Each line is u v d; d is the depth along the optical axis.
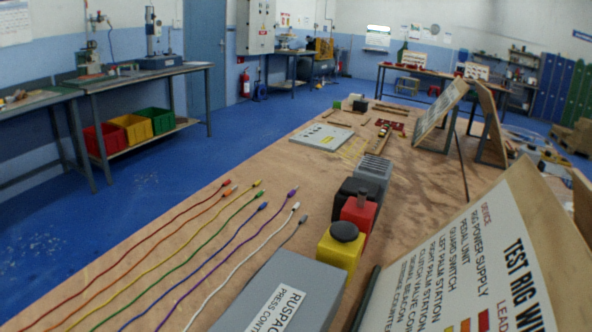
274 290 0.375
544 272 0.173
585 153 3.514
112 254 0.505
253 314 0.336
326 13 7.220
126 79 2.048
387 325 0.329
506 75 6.089
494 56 6.130
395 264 0.458
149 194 2.126
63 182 2.158
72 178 2.235
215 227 0.620
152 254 0.523
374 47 7.706
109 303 0.400
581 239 0.156
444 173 0.926
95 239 1.588
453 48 6.692
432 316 0.267
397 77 7.427
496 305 0.198
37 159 2.034
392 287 0.403
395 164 0.971
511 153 1.140
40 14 1.702
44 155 2.094
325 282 0.392
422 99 6.230
